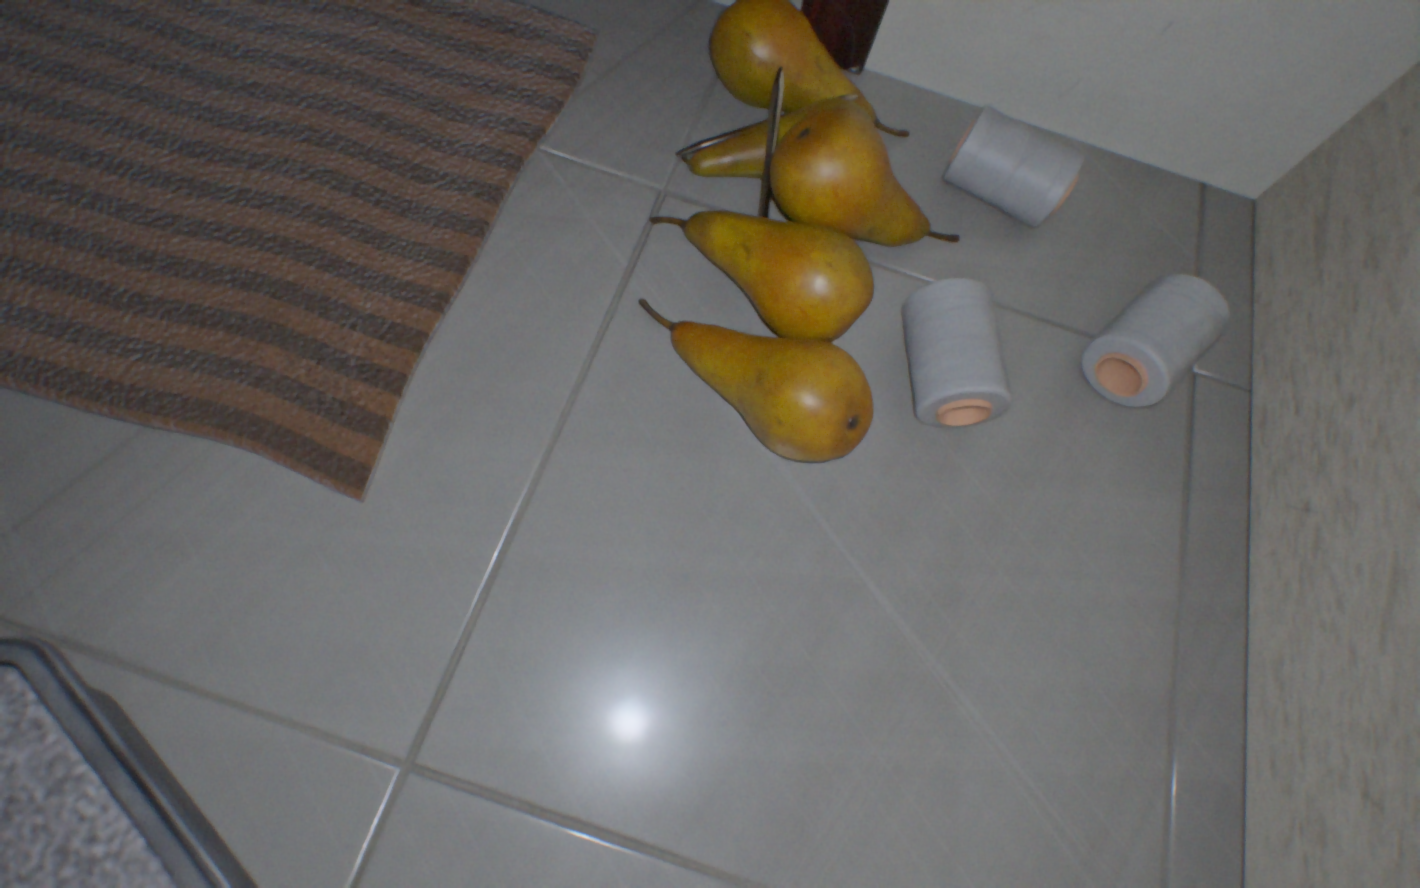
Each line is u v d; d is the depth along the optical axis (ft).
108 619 1.278
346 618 1.325
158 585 1.308
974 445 1.610
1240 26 1.641
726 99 1.907
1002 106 1.985
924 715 1.381
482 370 1.538
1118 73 1.814
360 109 1.729
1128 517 1.588
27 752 0.990
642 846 1.250
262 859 1.174
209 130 1.654
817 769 1.323
